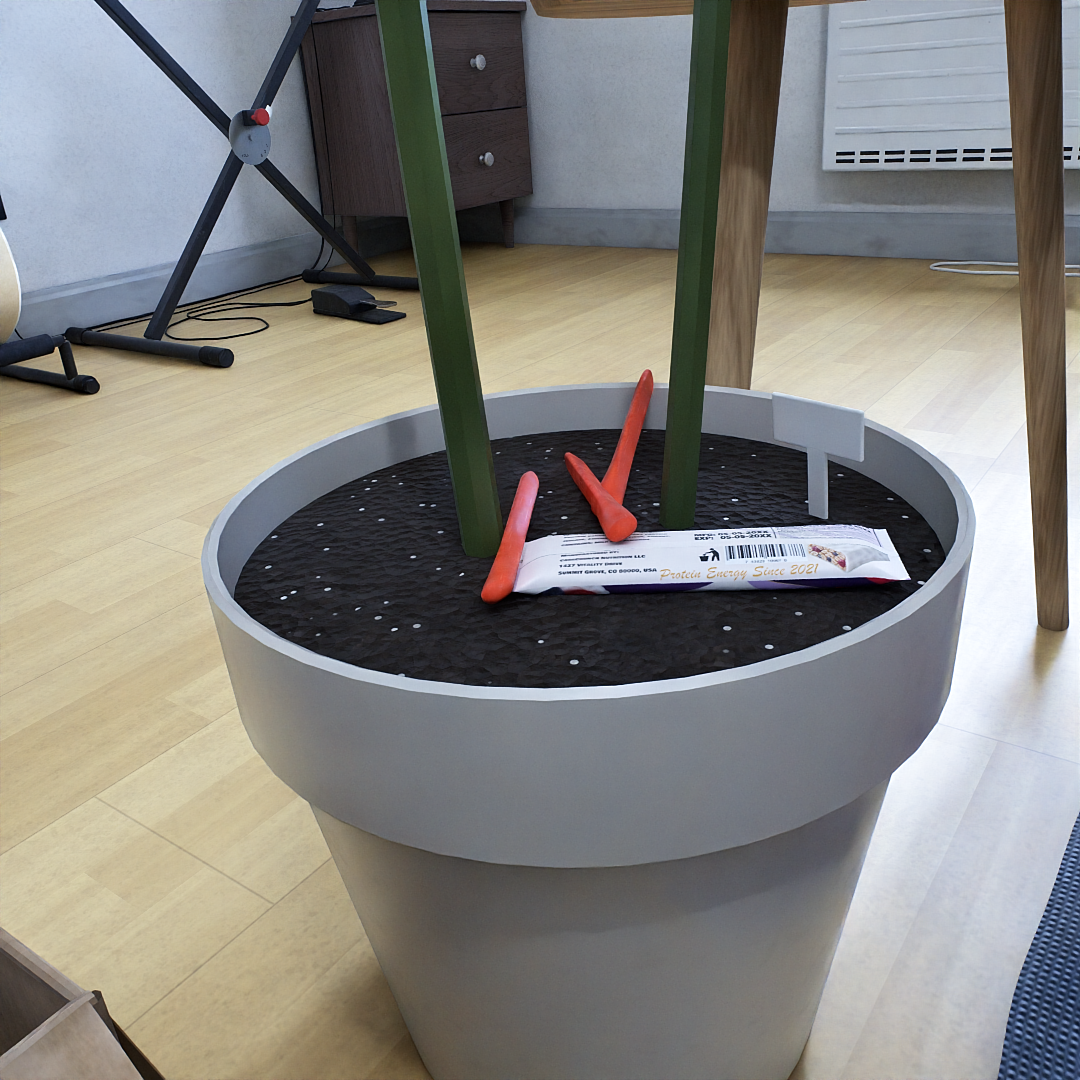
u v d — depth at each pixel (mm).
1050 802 629
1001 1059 462
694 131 366
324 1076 490
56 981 218
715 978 370
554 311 2037
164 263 2352
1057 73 640
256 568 426
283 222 2611
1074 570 899
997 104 1985
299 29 2057
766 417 519
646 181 2608
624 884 329
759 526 425
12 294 1523
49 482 1308
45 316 2136
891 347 1614
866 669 304
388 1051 500
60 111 2093
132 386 1728
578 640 350
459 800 304
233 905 598
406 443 535
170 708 798
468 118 2514
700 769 294
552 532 433
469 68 2482
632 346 1736
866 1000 507
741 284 590
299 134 2599
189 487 1254
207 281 2443
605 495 428
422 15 333
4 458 1413
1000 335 1633
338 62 2459
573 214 2762
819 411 405
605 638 350
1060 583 791
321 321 2109
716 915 348
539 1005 374
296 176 2617
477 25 2476
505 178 2677
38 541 1129
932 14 1989
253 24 2425
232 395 1630
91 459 1382
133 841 656
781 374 1520
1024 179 671
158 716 789
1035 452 752
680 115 2485
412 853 345
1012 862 585
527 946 353
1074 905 540
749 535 389
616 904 335
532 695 282
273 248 2586
